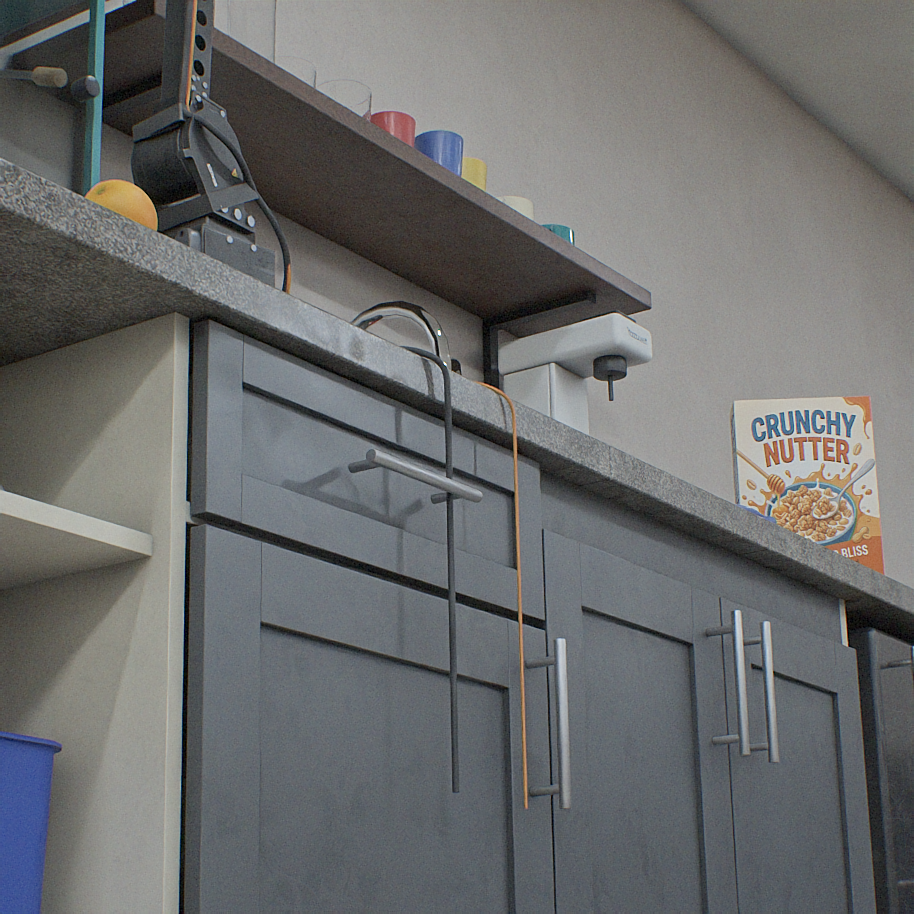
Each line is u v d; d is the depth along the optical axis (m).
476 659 1.920
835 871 2.517
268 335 1.733
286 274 1.884
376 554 1.816
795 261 4.292
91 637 1.650
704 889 2.220
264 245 2.756
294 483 1.748
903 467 4.600
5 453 1.765
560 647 1.970
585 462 2.122
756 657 2.423
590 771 2.072
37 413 1.751
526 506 2.045
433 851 1.820
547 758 1.993
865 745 2.708
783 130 4.368
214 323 1.684
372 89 3.049
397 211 2.790
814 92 4.423
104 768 1.608
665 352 3.706
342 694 1.751
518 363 3.098
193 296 1.645
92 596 1.660
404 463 1.801
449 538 1.862
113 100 2.445
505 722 1.953
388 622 1.813
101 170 2.506
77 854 1.605
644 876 2.124
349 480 1.816
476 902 1.861
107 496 1.675
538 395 3.068
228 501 1.657
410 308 2.621
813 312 4.324
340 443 1.814
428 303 3.071
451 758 1.870
